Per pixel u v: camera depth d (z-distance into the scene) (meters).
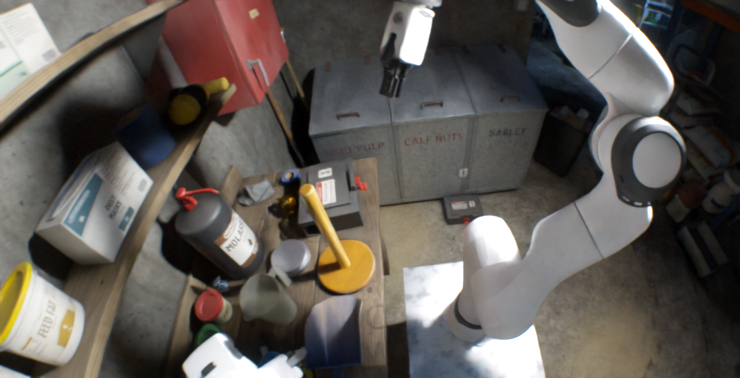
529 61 3.339
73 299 0.298
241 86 0.821
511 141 1.499
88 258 0.328
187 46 0.681
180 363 0.581
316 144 1.479
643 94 0.247
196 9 0.599
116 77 0.488
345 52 1.675
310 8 1.427
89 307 0.287
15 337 0.146
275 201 0.980
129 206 0.399
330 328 0.650
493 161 1.624
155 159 0.502
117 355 0.412
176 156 0.517
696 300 1.043
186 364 0.235
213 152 0.936
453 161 1.619
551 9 0.251
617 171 0.270
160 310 0.586
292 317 0.684
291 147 1.784
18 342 0.151
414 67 1.524
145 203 0.429
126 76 0.522
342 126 1.396
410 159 1.597
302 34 1.555
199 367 0.234
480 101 1.358
